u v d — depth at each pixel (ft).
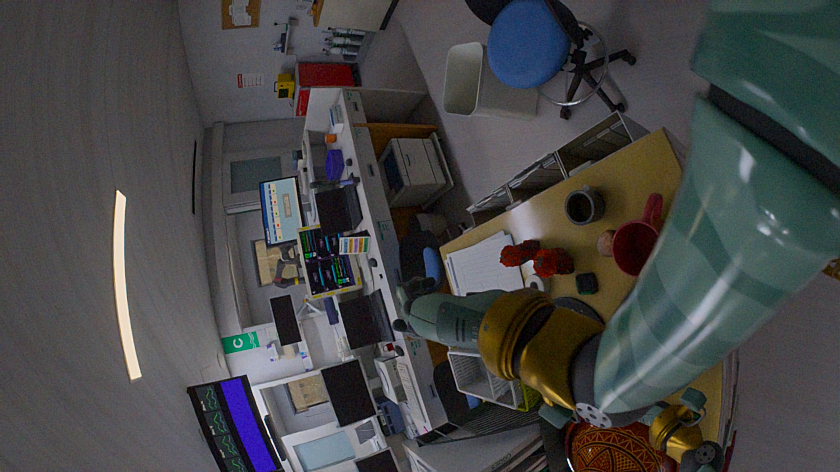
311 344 12.338
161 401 3.896
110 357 2.626
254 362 10.890
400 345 5.765
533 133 4.895
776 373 1.391
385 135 7.183
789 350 1.260
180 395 4.942
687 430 0.558
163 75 5.521
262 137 13.667
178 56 6.482
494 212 3.388
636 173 1.192
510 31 2.627
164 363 4.702
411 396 5.621
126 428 2.297
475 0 2.562
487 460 1.581
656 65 2.513
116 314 3.169
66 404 1.162
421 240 5.383
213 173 11.565
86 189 2.498
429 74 7.336
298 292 23.483
